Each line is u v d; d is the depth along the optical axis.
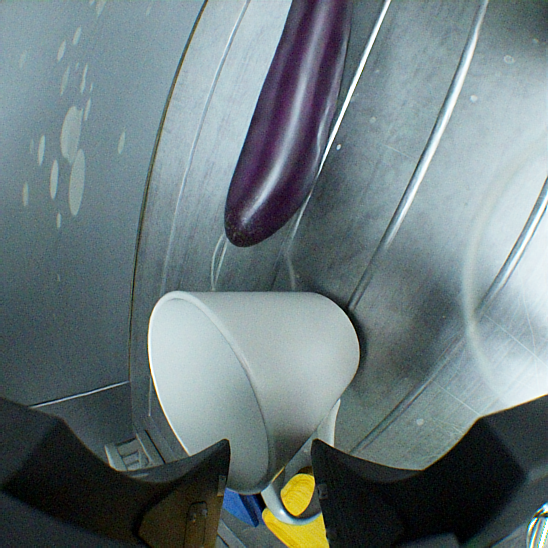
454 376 0.116
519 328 0.094
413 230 0.127
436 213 0.118
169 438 0.394
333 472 0.076
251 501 0.231
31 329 0.291
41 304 0.290
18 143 0.183
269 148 0.126
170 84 0.267
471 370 0.110
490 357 0.104
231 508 0.238
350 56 0.133
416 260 0.127
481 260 0.105
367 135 0.136
